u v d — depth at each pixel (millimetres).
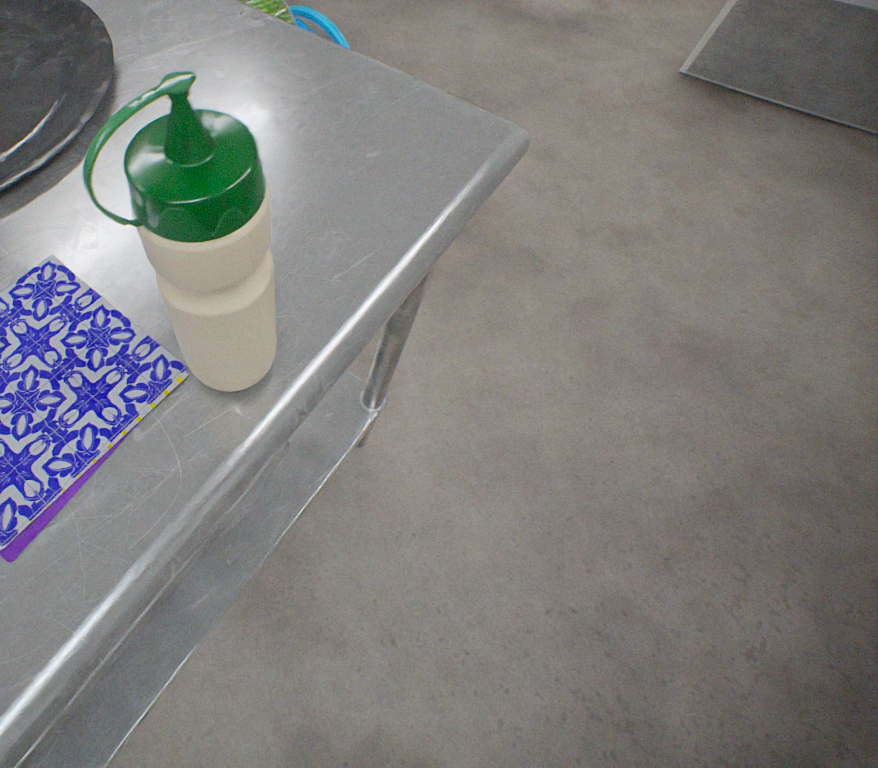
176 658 849
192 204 216
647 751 969
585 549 1135
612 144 1735
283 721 1006
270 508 961
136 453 360
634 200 1613
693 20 2042
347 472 1237
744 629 1056
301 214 461
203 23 611
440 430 1278
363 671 1041
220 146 228
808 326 1379
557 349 1373
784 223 1546
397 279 426
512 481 1212
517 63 1962
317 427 1033
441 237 450
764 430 1249
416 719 1000
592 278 1478
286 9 1423
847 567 1105
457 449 1254
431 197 465
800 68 1688
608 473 1212
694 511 1165
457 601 1095
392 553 1146
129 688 832
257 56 576
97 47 574
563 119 1803
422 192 468
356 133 509
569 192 1639
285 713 1012
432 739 985
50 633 308
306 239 447
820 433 1242
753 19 1678
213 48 586
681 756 965
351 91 540
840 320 1384
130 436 366
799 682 1014
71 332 406
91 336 404
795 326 1380
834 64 1638
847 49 1603
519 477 1216
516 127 507
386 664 1045
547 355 1366
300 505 961
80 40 598
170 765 981
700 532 1144
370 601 1102
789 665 1027
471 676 1030
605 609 1079
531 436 1262
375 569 1132
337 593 1111
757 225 1547
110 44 570
